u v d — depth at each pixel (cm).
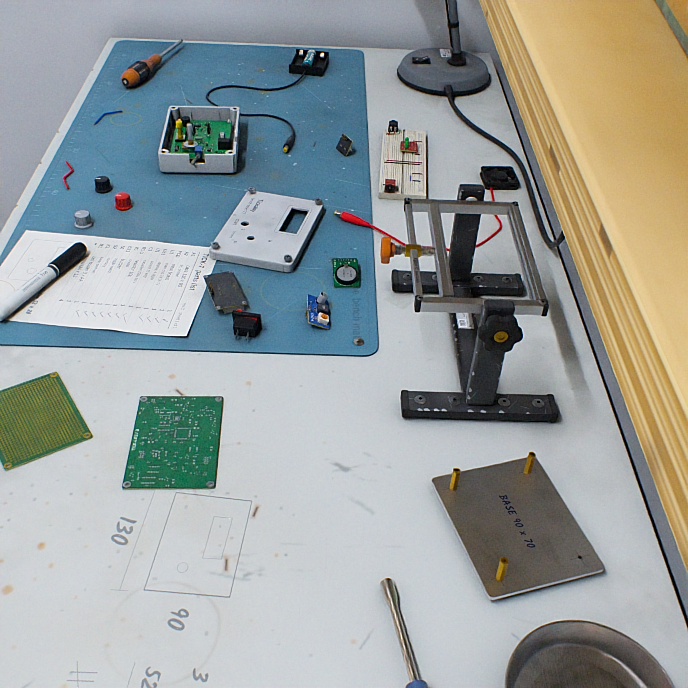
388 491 65.1
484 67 123.5
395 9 131.4
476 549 60.4
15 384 72.3
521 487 64.9
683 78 22.3
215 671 53.4
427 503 64.4
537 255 90.7
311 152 105.7
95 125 108.8
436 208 76.0
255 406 71.5
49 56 136.2
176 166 99.3
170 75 121.6
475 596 58.3
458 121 114.6
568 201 19.4
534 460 65.0
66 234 89.5
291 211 95.0
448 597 58.2
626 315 15.5
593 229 17.6
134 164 101.6
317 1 130.6
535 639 54.2
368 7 131.2
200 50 129.1
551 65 22.6
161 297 82.0
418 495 64.9
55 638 54.7
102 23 132.8
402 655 53.9
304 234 89.6
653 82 22.1
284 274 85.8
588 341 80.0
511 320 62.5
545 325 81.5
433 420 71.1
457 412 70.3
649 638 56.4
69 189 96.6
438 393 71.7
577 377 76.0
